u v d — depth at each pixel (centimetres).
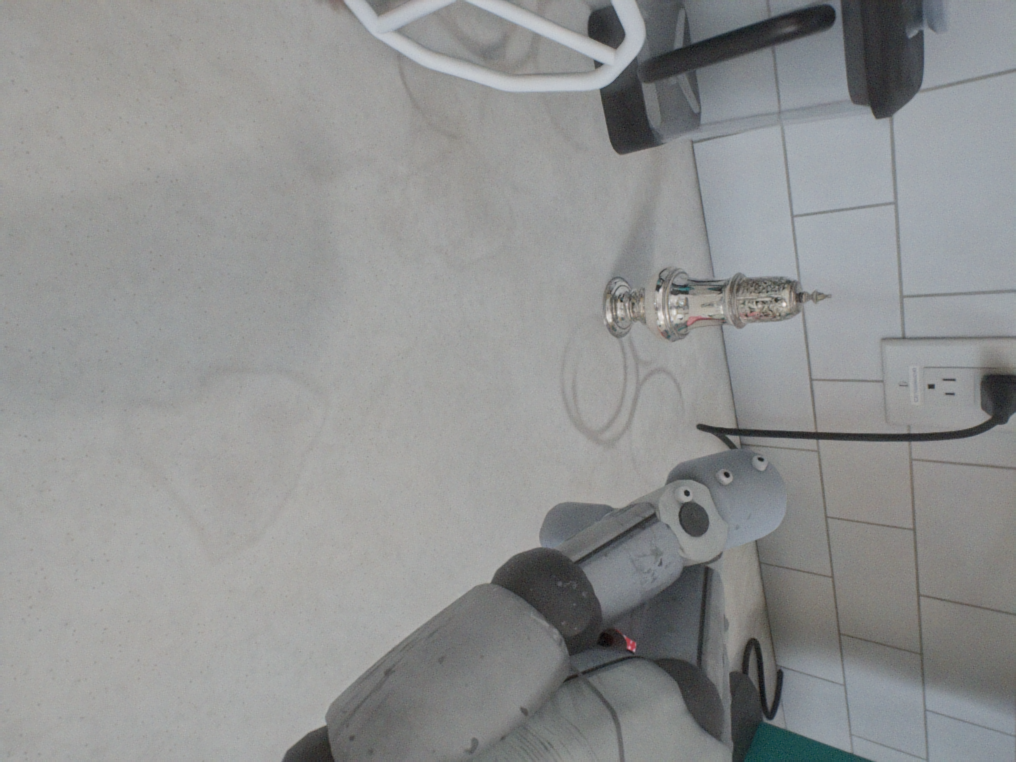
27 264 21.0
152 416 24.1
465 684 8.3
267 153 27.2
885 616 66.4
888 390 55.9
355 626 31.3
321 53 29.0
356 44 30.4
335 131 29.7
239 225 26.4
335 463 30.2
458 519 36.4
